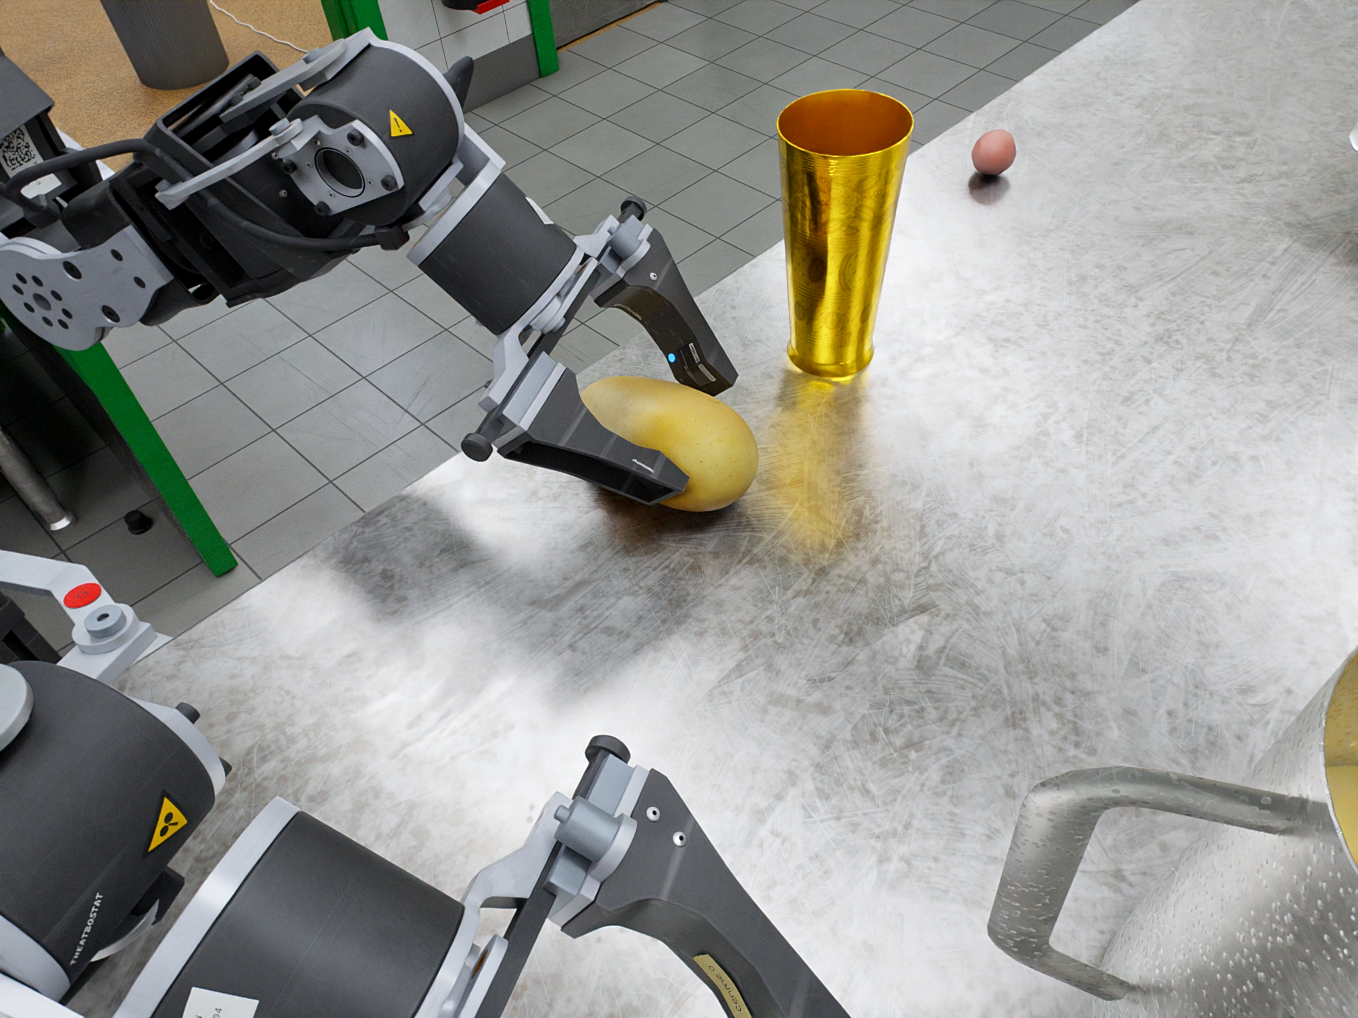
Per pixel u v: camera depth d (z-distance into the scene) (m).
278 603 0.503
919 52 2.804
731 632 0.475
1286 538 0.493
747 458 0.497
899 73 2.732
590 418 0.452
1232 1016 0.255
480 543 0.521
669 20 3.039
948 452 0.544
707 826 0.413
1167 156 0.722
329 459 1.876
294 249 0.458
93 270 0.496
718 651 0.469
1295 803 0.226
